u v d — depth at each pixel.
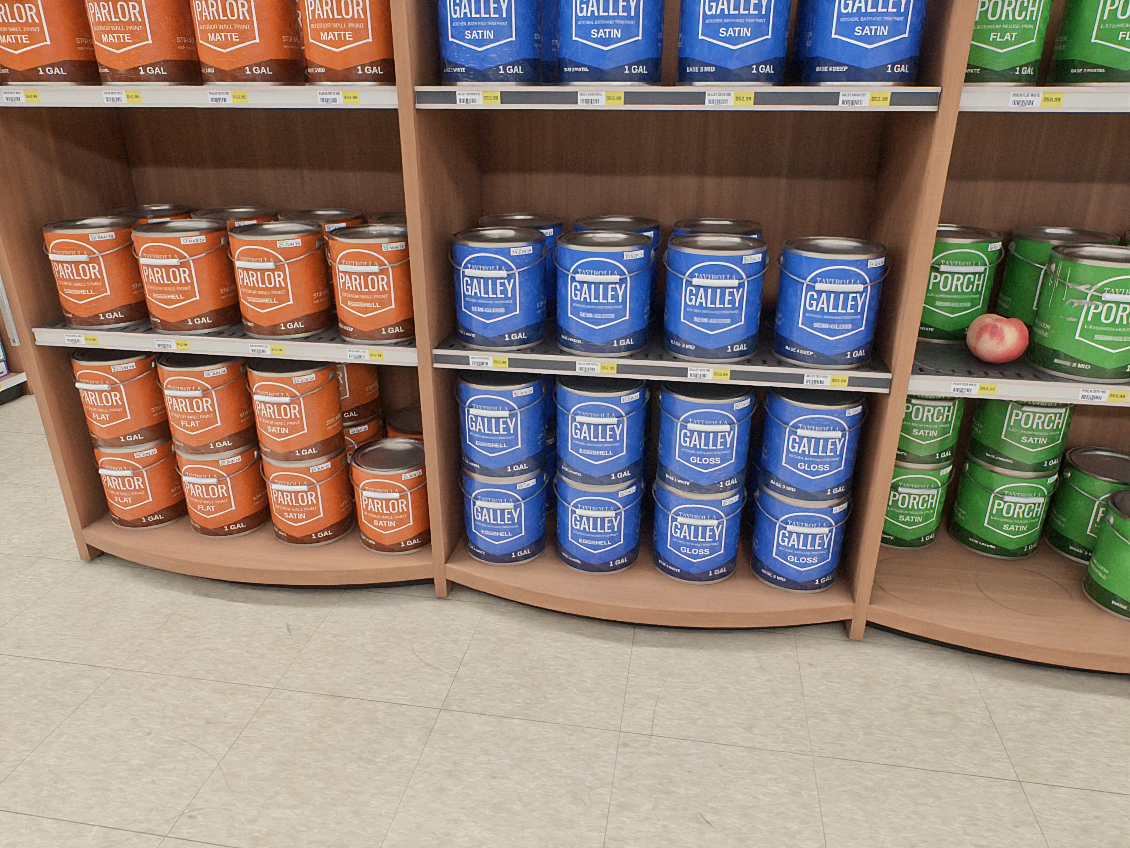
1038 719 1.329
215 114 1.714
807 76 1.221
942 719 1.329
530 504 1.559
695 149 1.581
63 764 1.239
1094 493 1.551
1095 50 1.270
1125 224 1.506
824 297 1.293
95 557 1.784
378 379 1.898
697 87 1.191
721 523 1.486
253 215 1.647
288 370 1.546
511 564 1.591
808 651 1.489
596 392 1.414
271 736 1.293
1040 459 1.525
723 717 1.333
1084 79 1.290
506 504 1.529
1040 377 1.298
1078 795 1.186
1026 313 1.448
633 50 1.212
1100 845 1.108
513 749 1.268
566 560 1.583
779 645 1.504
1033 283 1.427
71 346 1.555
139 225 1.525
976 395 1.300
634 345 1.406
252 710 1.347
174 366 1.546
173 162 1.772
